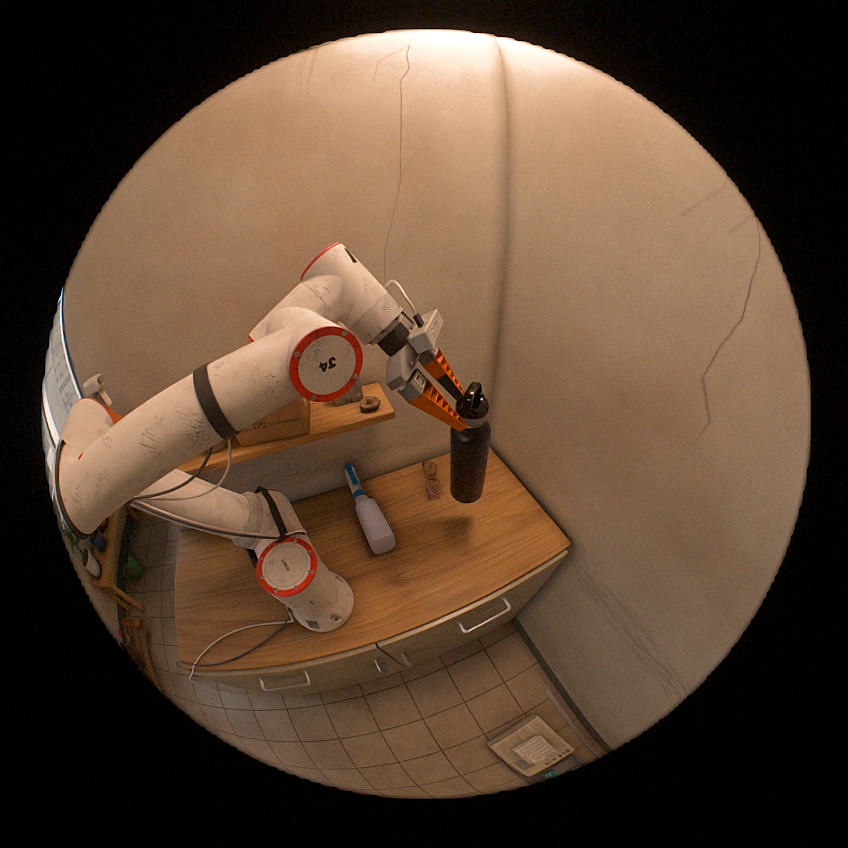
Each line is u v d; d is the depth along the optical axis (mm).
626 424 451
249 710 676
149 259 314
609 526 531
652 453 406
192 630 420
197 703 555
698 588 306
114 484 161
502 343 752
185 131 182
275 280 464
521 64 255
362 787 369
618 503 500
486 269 630
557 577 751
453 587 583
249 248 408
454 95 348
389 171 425
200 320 433
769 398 186
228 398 225
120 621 680
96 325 298
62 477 113
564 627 746
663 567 393
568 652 735
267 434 506
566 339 539
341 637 484
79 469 133
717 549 278
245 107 224
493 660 1003
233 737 443
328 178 393
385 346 408
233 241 386
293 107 272
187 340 438
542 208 465
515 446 827
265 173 339
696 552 322
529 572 607
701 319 269
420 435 846
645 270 329
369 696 868
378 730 725
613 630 529
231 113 218
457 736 700
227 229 368
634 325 384
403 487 825
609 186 314
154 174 211
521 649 1030
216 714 556
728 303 219
